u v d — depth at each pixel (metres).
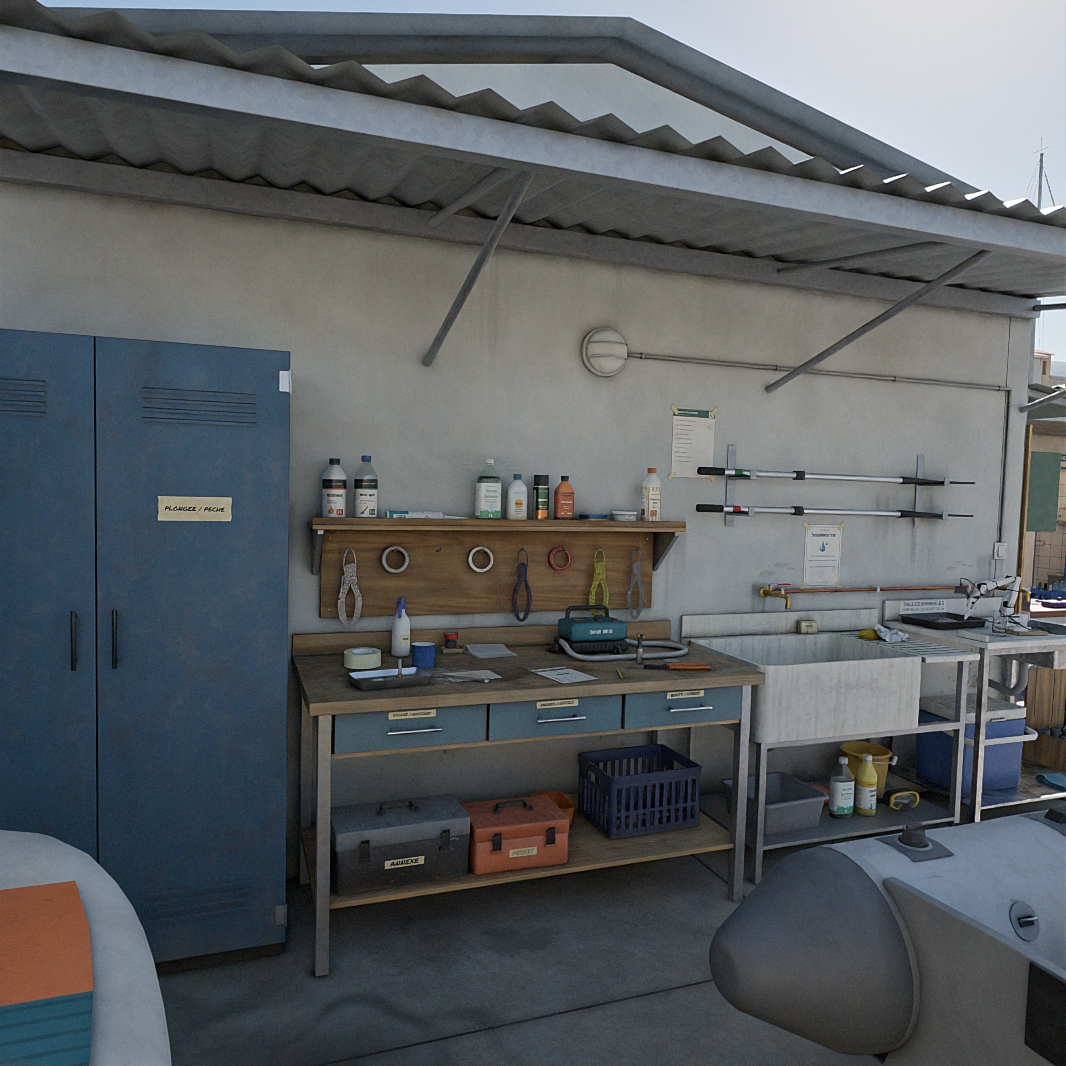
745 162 2.258
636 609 3.520
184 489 2.357
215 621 2.409
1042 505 4.483
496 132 1.947
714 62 3.326
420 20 2.919
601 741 3.502
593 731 2.735
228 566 2.412
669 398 3.509
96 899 1.240
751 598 3.723
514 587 3.298
